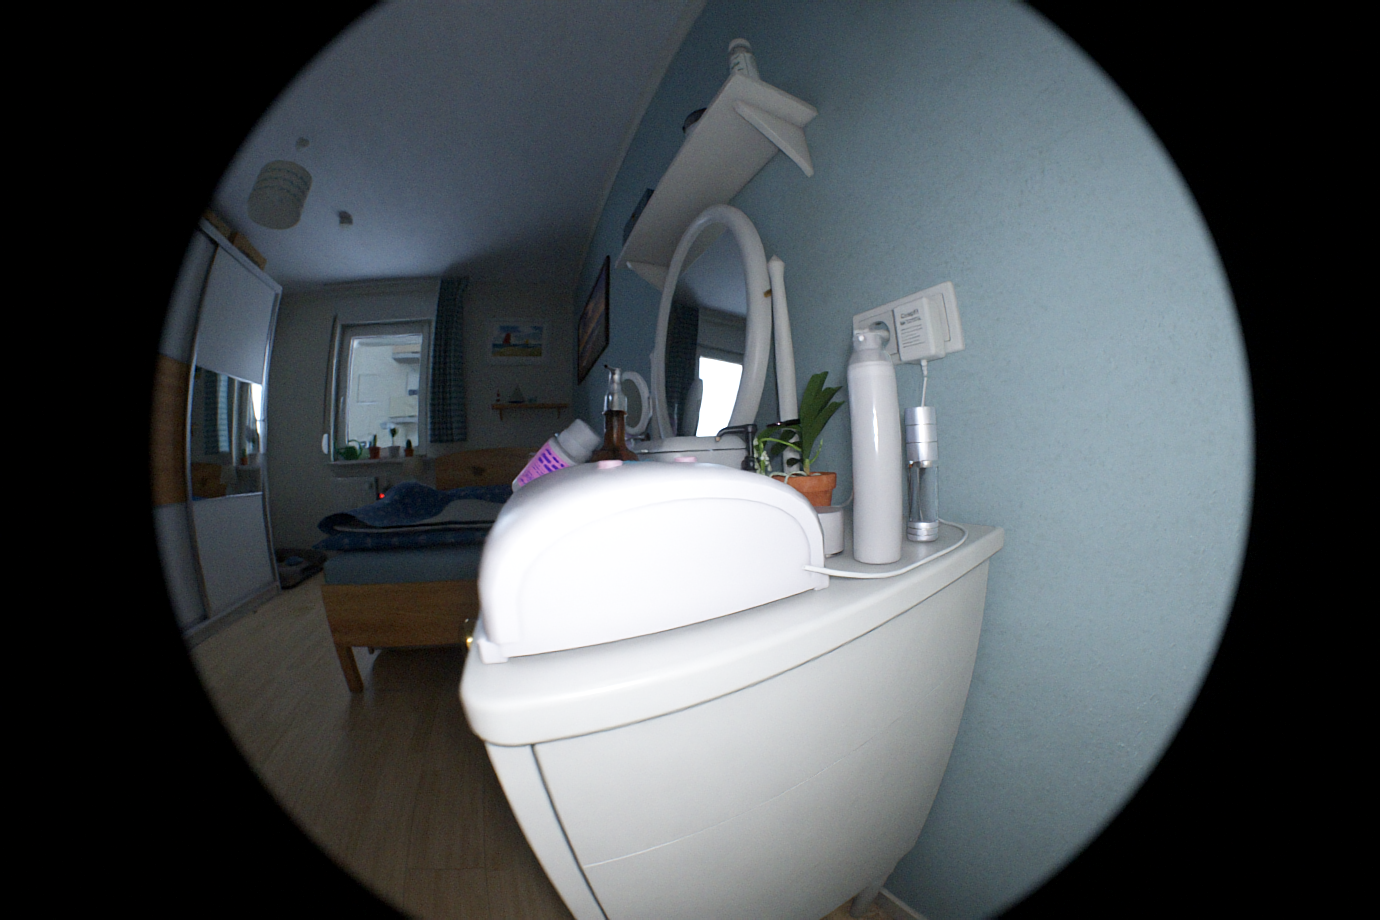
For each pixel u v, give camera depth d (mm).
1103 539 199
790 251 564
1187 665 99
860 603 182
